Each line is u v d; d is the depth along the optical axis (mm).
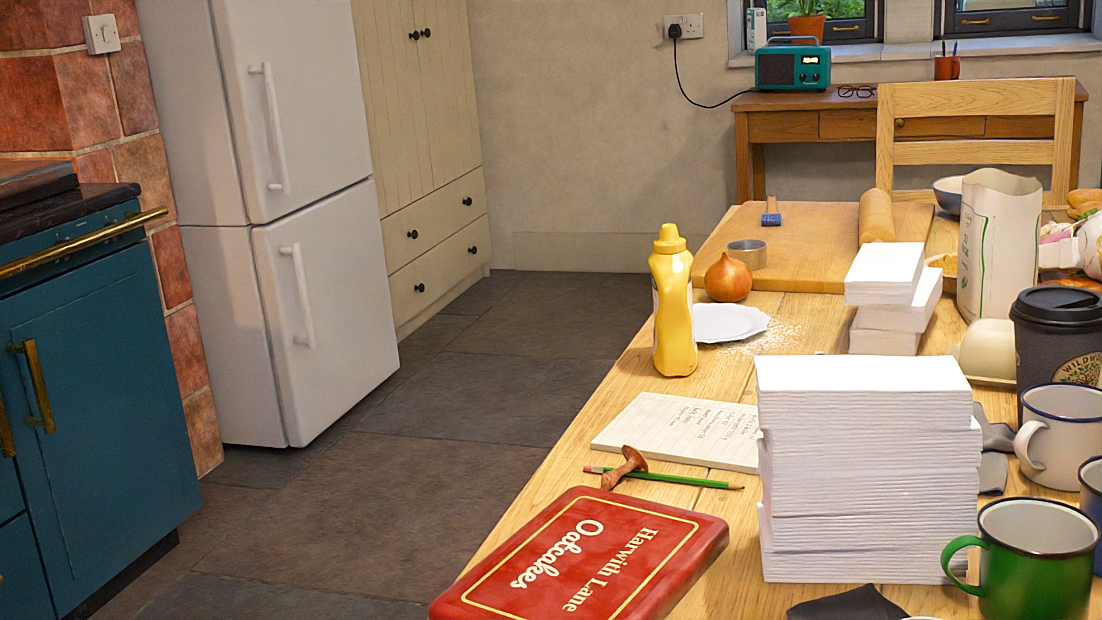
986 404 1226
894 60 3846
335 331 3119
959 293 1493
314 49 2970
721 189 4212
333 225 3091
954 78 3659
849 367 908
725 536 981
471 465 2892
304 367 2972
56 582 2149
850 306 1574
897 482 876
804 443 880
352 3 3402
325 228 3051
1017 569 812
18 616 2061
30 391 2067
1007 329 1274
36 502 2094
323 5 3006
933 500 878
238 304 2894
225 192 2789
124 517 2319
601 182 4370
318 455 3034
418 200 3876
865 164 3998
